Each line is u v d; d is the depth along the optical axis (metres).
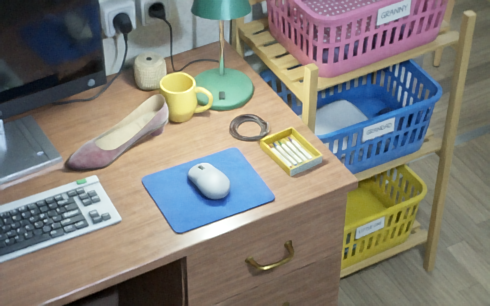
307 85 2.490
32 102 2.395
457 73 2.736
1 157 2.397
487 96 3.810
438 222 3.066
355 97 3.047
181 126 2.503
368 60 2.592
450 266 3.208
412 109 2.742
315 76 2.475
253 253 2.356
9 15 2.238
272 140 2.456
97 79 2.455
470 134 3.653
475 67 3.936
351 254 3.080
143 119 2.466
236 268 2.357
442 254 3.244
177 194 2.328
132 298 2.733
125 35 2.543
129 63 2.682
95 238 2.234
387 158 2.847
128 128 2.456
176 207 2.298
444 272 3.190
